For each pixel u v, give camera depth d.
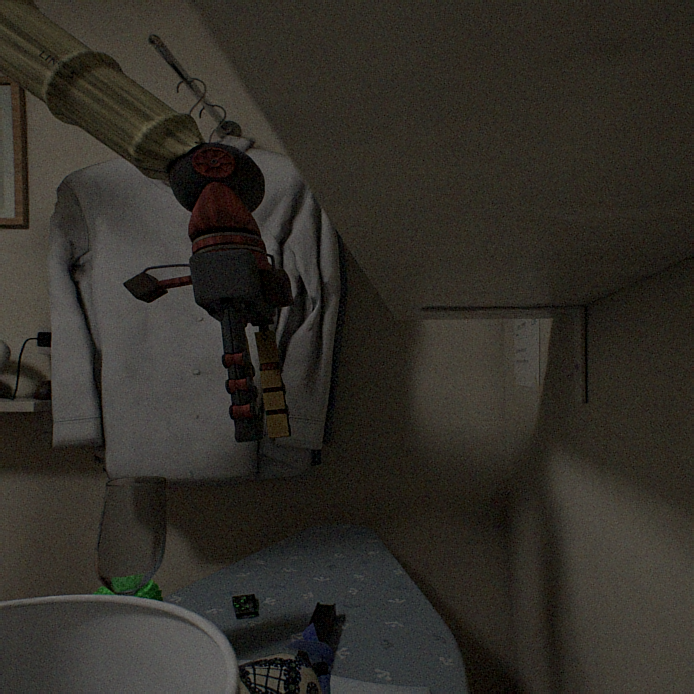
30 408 1.041
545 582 0.720
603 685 0.500
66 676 0.333
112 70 0.509
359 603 0.713
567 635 0.618
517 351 0.894
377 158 0.168
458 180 0.186
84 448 1.204
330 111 0.140
